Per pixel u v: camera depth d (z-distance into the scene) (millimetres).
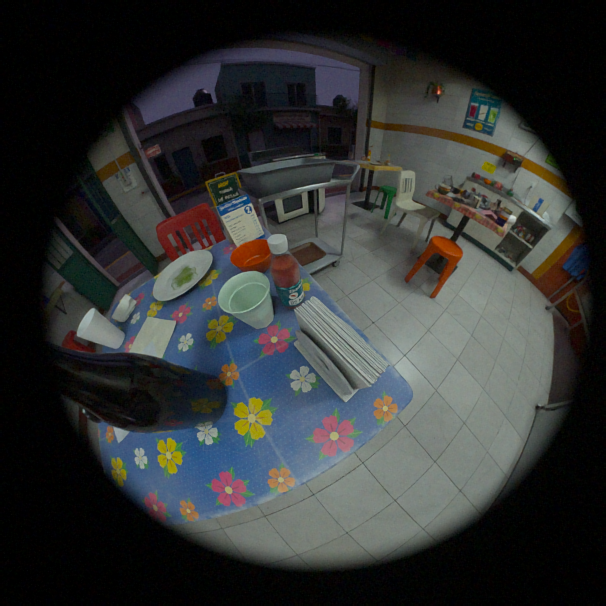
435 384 800
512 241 1393
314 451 165
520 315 1017
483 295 1206
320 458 158
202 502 99
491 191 1179
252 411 198
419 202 2510
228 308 227
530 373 664
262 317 245
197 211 685
